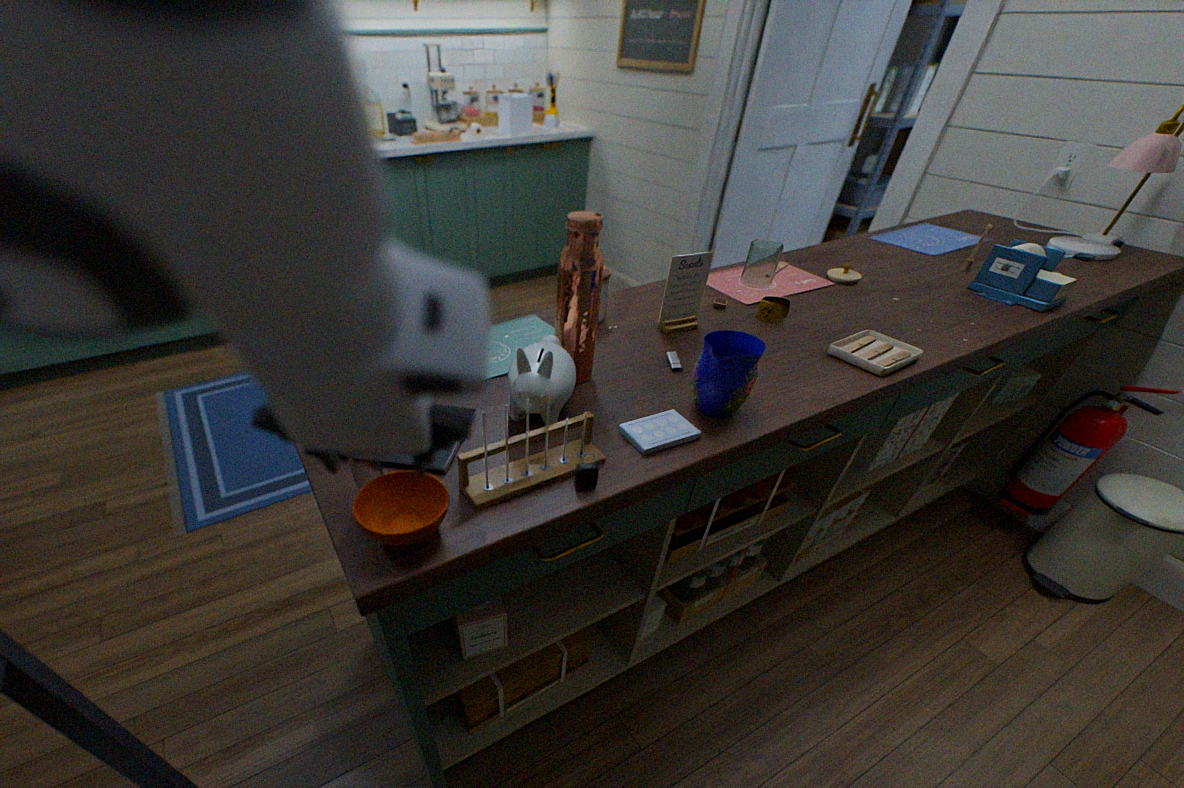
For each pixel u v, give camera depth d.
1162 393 1.568
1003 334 1.097
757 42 2.364
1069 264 1.406
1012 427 1.905
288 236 0.159
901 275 1.351
